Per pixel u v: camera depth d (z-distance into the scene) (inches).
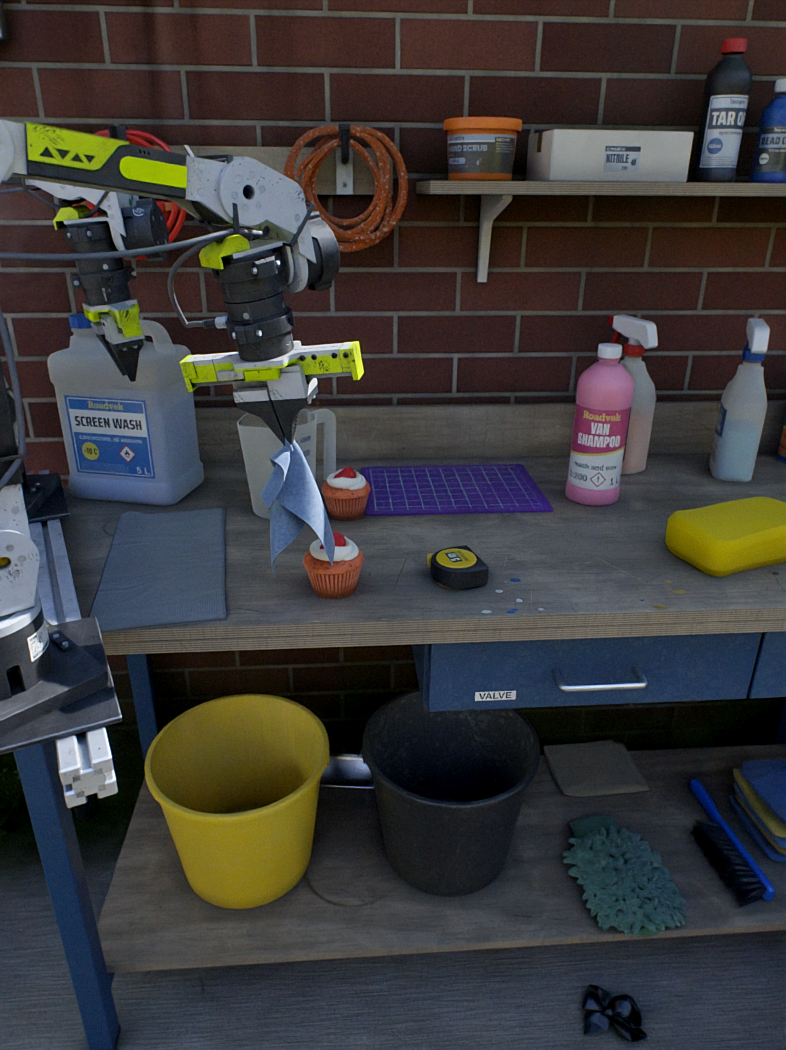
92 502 47.41
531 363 54.56
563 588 37.46
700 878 54.27
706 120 45.85
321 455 55.04
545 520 45.24
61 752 24.00
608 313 53.47
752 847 56.88
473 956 55.30
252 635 34.35
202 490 49.43
